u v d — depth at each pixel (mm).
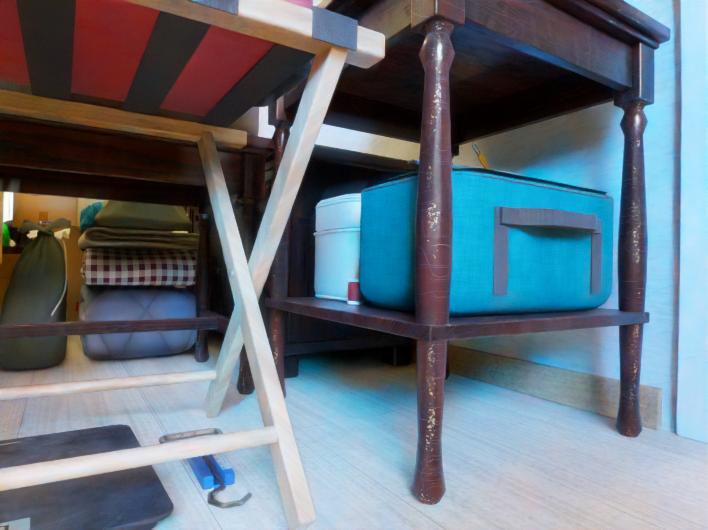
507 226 597
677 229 769
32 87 635
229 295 1407
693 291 736
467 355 1145
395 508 510
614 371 853
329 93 479
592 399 872
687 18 749
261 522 475
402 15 579
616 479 589
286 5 417
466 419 824
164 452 428
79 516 431
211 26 471
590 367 893
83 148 803
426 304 518
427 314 517
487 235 581
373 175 1231
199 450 443
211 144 771
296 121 512
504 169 1080
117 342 1231
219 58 544
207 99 680
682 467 627
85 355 1314
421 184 526
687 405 739
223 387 751
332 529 465
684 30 753
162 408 847
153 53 529
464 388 1043
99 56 542
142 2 378
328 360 1330
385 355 1294
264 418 516
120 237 1262
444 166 519
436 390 518
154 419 785
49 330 927
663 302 785
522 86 926
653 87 751
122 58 547
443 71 524
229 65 563
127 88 641
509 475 598
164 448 429
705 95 726
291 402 906
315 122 495
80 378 1050
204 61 553
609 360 862
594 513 504
